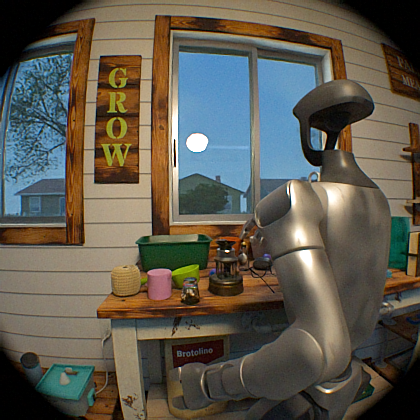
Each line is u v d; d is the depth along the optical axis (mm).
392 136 1168
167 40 971
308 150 396
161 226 994
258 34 1028
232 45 1086
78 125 933
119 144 961
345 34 1116
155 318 520
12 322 927
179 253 762
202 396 348
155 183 985
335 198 301
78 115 931
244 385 270
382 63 1154
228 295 551
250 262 894
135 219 997
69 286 965
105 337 945
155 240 930
